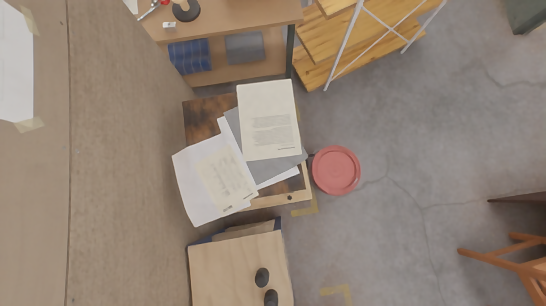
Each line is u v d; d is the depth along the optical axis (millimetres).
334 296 1585
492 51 1951
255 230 1232
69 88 510
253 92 884
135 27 834
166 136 930
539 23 1863
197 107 873
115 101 647
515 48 1955
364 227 1675
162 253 754
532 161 1769
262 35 1717
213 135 851
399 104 1862
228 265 900
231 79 1646
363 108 1856
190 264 901
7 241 357
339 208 1702
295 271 1617
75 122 503
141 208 682
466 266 1624
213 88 1893
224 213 802
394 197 1717
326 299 1582
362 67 1928
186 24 1092
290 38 1261
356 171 1497
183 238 926
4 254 352
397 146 1794
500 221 1684
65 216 446
